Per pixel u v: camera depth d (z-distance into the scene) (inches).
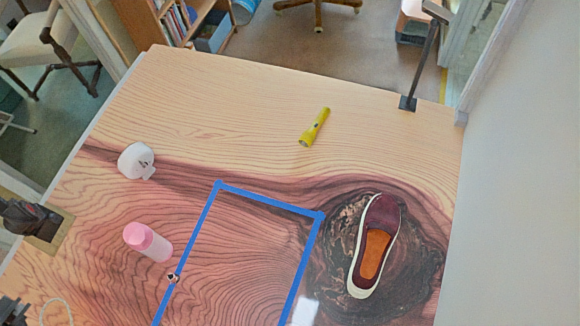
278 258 36.79
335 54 98.91
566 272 14.49
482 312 22.13
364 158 41.71
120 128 47.68
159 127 47.01
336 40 101.78
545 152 19.72
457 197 37.53
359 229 37.04
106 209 41.53
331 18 107.03
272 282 35.58
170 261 37.62
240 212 39.80
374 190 39.57
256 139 44.49
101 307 35.52
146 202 41.52
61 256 38.88
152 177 43.19
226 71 50.94
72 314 35.30
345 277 35.12
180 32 80.82
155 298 35.67
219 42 98.72
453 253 33.04
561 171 17.33
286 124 45.20
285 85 48.48
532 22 26.20
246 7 101.92
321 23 99.35
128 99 50.29
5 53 84.10
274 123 45.45
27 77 109.58
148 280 36.72
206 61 52.45
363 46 99.62
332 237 37.37
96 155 45.79
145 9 66.48
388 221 34.32
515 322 17.50
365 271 33.39
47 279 37.54
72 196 42.92
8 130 98.07
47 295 36.56
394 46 98.67
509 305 18.81
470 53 95.15
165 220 40.13
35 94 100.70
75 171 44.84
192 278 36.48
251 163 42.84
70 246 39.44
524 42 27.25
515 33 29.94
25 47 83.39
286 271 36.02
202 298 35.33
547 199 18.10
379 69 94.68
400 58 96.12
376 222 34.16
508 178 24.64
